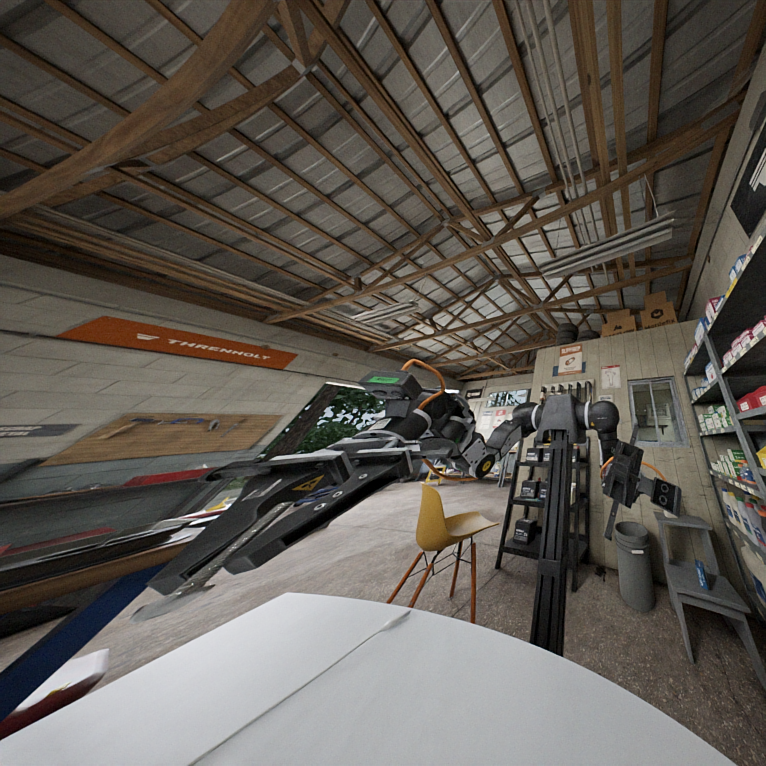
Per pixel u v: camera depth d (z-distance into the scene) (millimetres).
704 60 1547
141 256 3128
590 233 2855
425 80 2148
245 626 438
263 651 382
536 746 238
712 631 1214
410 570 1237
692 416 1891
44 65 2491
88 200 3057
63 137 2757
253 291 3526
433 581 1581
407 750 249
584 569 1620
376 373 239
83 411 3242
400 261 3351
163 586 152
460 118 2259
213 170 2881
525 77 1839
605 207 2443
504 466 4945
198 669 384
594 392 2404
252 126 2699
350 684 308
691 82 1615
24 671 618
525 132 2153
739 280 901
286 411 4143
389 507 3388
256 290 3895
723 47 1504
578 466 1750
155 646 1573
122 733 336
